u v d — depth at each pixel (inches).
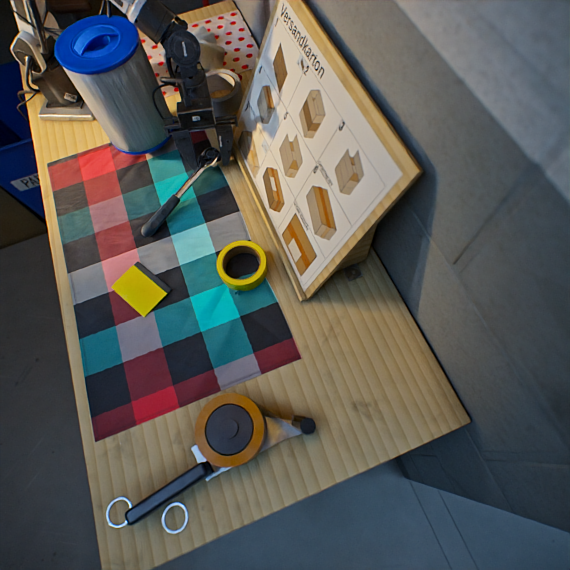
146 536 22.61
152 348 27.15
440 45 14.95
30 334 61.72
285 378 25.89
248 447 22.31
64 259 30.48
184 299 28.52
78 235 31.26
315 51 23.17
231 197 32.03
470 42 13.51
